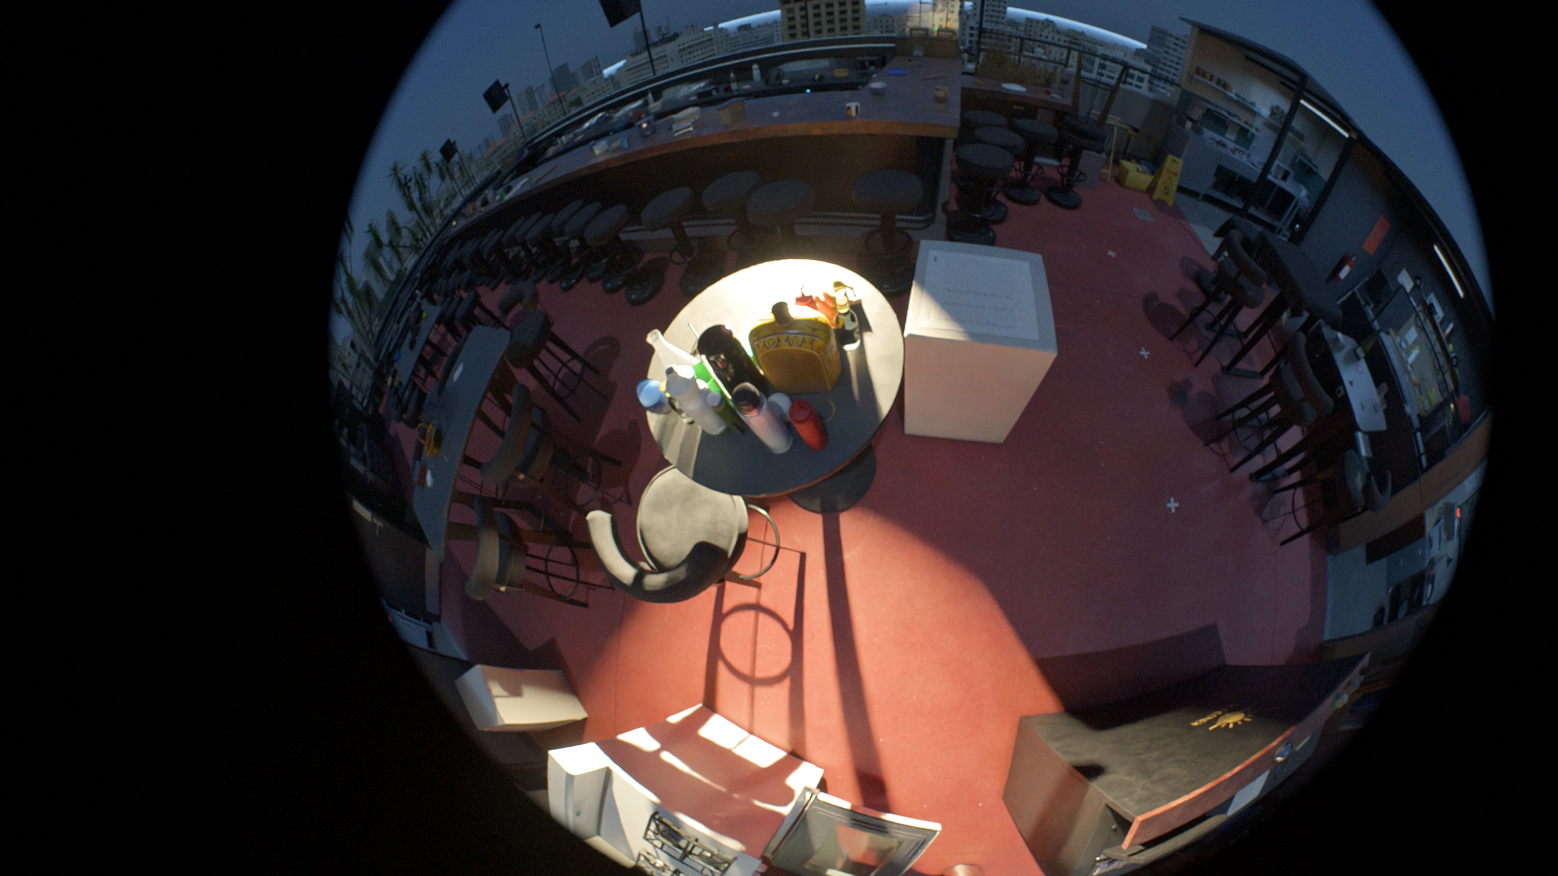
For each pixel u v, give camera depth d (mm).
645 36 2782
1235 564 1401
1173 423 1975
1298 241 2293
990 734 1045
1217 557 1453
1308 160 2646
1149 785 301
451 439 679
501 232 2214
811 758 935
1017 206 3219
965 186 3257
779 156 2311
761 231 2663
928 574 1540
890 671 1260
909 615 1425
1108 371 2195
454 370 891
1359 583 881
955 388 1486
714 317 1072
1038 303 1327
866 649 1320
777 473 807
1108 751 594
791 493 1733
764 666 1222
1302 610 1037
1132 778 373
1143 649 1224
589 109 3420
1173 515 1642
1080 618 1377
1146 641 1248
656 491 962
